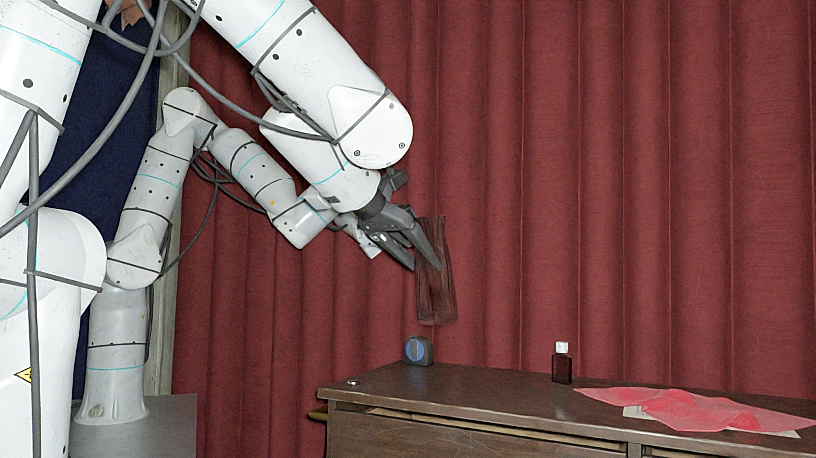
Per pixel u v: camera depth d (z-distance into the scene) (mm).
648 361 1224
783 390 1150
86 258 565
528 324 1379
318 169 827
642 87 1263
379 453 961
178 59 593
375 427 967
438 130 1520
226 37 631
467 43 1474
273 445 1624
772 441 754
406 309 1472
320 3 1659
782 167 1171
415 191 1483
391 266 1537
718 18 1229
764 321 1172
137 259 1225
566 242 1354
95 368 1243
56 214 559
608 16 1314
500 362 1369
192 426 1227
